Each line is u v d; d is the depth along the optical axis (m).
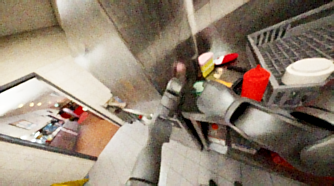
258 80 0.216
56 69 1.588
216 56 0.712
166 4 0.404
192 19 0.658
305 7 0.418
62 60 1.649
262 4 0.465
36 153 1.403
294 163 0.092
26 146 1.333
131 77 0.354
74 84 1.775
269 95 0.264
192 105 0.481
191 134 0.649
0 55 1.195
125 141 1.952
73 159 1.741
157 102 0.428
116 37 0.224
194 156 1.003
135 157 1.475
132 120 2.464
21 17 1.174
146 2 0.297
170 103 0.216
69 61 1.724
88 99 1.952
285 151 0.090
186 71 0.600
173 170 1.023
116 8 0.213
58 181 1.580
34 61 1.409
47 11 1.321
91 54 0.364
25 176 1.322
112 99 1.777
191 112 0.425
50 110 8.266
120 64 0.317
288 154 0.092
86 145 3.083
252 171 0.704
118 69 0.354
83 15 0.219
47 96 5.259
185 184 0.877
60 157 1.605
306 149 0.084
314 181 0.476
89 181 1.696
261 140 0.095
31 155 1.362
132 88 0.440
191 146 0.875
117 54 0.279
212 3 0.553
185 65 0.587
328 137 0.078
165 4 0.397
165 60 0.387
